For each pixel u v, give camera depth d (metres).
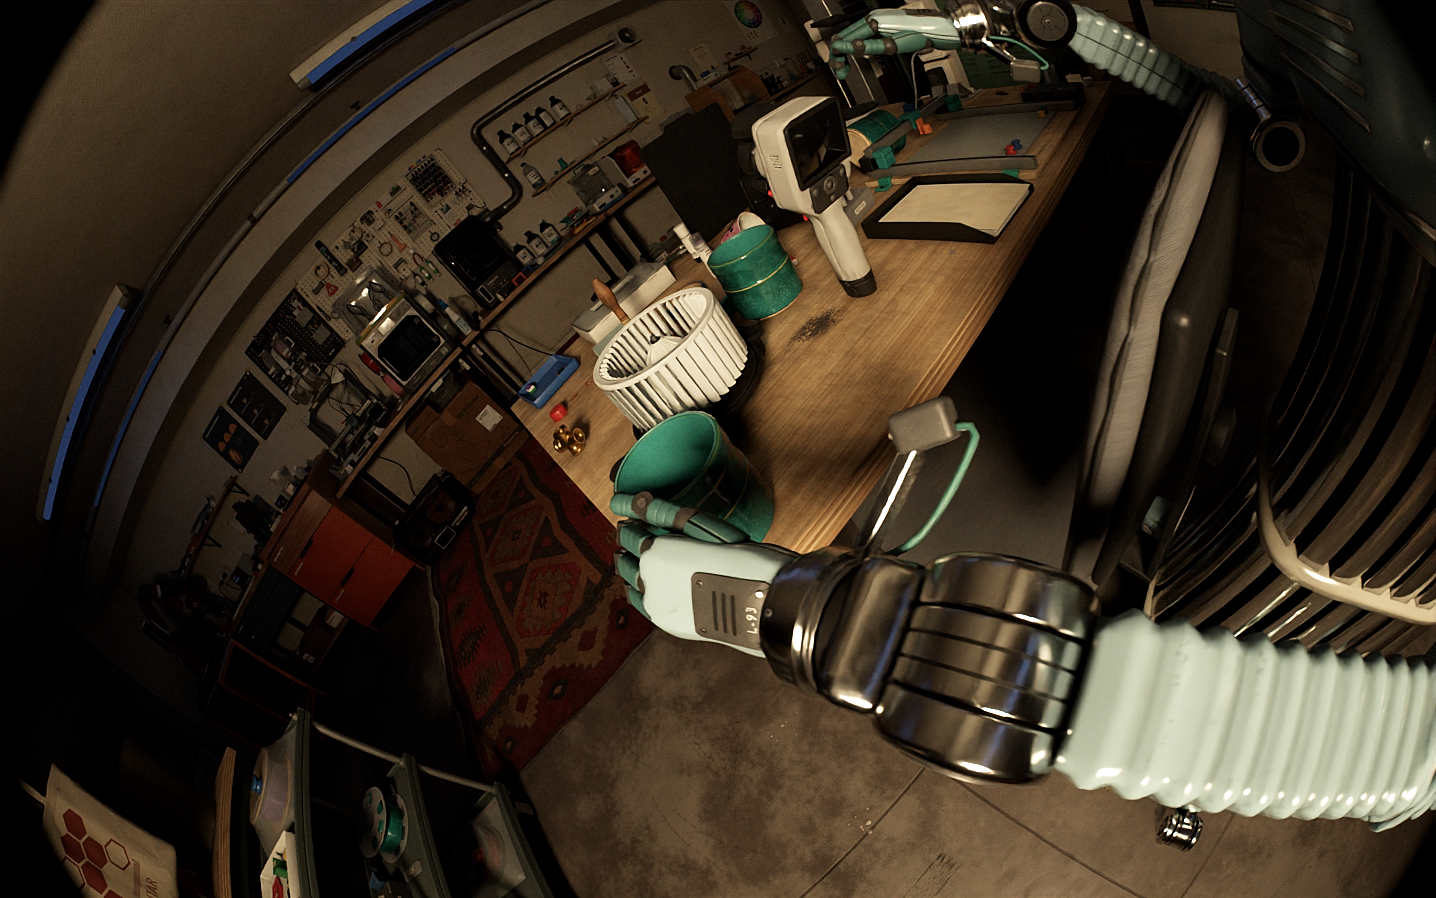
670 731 1.139
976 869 0.602
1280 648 0.071
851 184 0.890
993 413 0.693
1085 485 0.223
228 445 2.019
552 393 0.937
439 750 1.497
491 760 1.340
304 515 2.000
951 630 0.128
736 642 0.206
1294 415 0.231
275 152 1.249
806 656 0.166
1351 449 0.141
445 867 1.090
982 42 0.291
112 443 1.057
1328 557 0.181
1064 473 0.565
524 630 1.701
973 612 0.126
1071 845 0.537
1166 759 0.078
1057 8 0.227
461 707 1.593
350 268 2.279
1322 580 0.189
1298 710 0.057
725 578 0.205
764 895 0.745
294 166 1.541
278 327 2.069
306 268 2.108
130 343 0.946
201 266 1.303
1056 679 0.109
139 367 1.146
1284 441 0.248
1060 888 0.489
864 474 0.433
